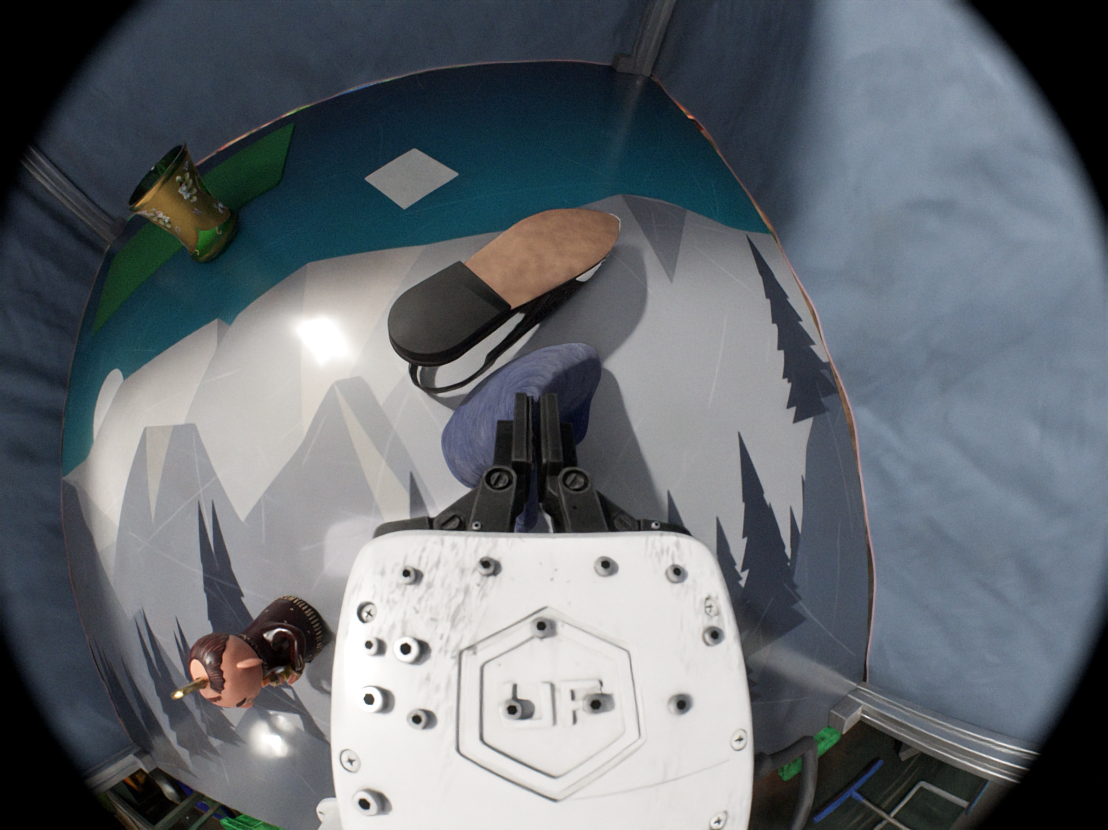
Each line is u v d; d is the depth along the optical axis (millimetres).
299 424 260
